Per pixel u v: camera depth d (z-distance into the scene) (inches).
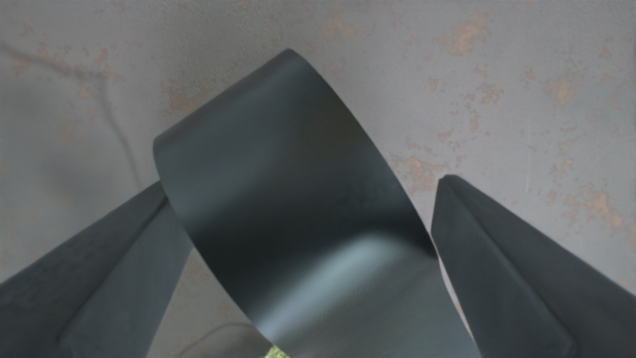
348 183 3.00
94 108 8.97
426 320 4.34
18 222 9.14
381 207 3.04
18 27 8.83
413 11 8.89
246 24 8.87
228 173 3.07
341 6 8.86
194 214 3.02
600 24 8.95
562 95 9.06
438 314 4.38
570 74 9.02
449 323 4.54
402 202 3.07
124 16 8.83
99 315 2.15
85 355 2.02
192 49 8.90
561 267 2.42
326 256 3.05
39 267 2.30
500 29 8.94
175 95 8.97
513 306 2.42
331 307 3.25
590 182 9.21
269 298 3.04
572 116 9.09
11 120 8.97
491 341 2.70
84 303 2.12
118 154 9.05
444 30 8.92
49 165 9.06
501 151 9.13
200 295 9.31
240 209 2.99
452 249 3.47
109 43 8.87
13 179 9.07
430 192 9.19
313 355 3.68
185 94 8.97
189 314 9.34
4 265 9.21
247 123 3.22
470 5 8.89
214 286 9.30
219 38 8.89
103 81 8.93
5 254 9.19
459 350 4.86
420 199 9.20
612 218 9.27
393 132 9.08
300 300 3.11
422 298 4.06
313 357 3.71
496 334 2.63
